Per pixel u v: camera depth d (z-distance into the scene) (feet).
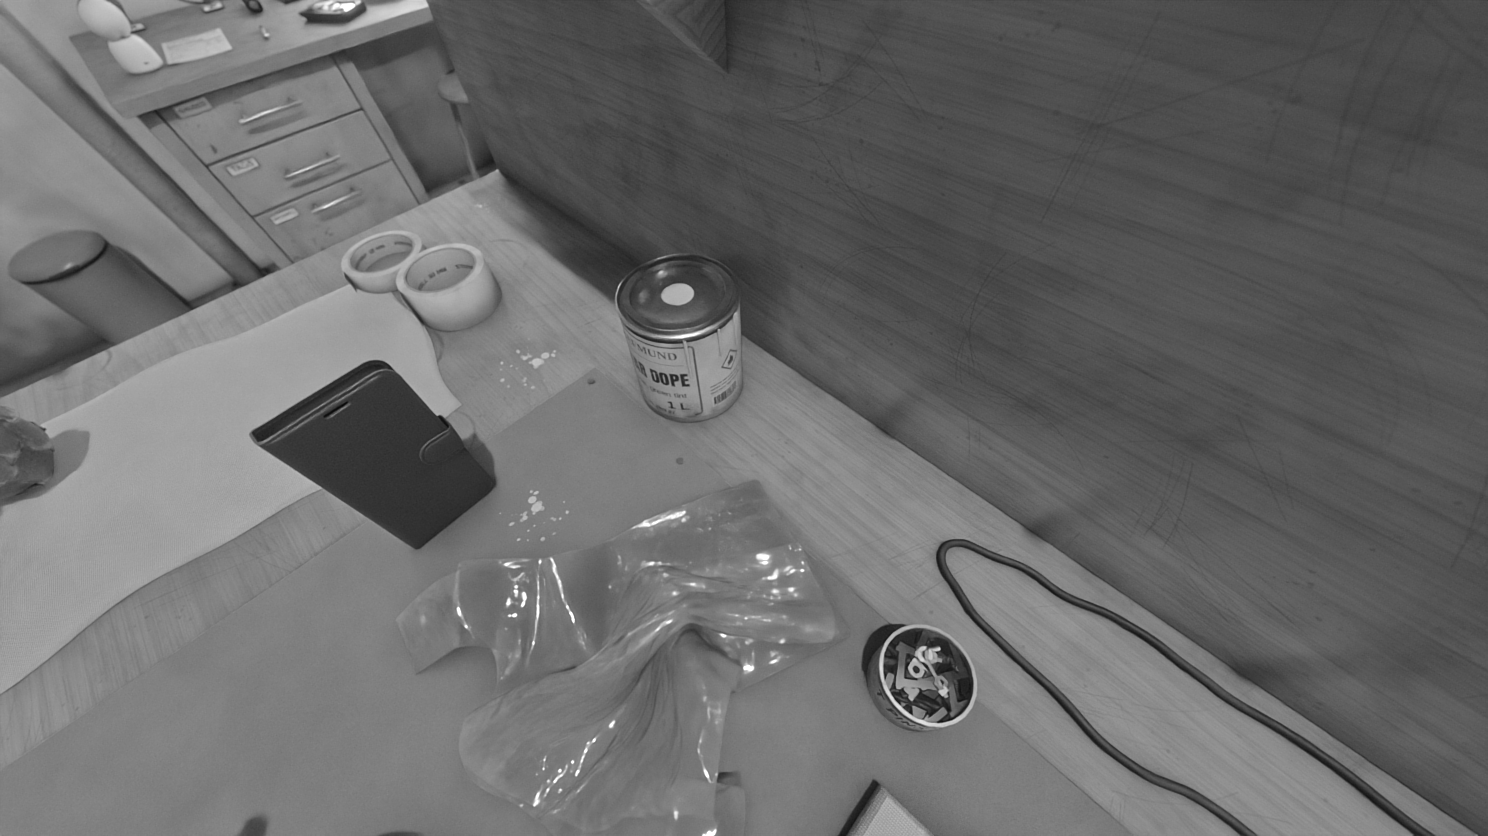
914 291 1.158
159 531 1.491
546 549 1.392
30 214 5.271
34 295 5.603
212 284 6.605
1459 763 0.924
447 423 1.287
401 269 1.883
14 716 1.226
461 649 1.254
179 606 1.362
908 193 1.020
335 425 1.044
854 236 1.186
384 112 6.830
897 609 1.273
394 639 1.275
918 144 0.944
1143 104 0.688
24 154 5.036
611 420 1.632
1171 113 0.674
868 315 1.312
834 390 1.630
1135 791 1.047
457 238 2.259
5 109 4.819
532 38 1.641
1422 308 0.620
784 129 1.143
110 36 3.950
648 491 1.480
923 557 1.345
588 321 1.917
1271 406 0.795
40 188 5.221
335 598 1.342
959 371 1.207
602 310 1.948
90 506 1.551
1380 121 0.558
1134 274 0.820
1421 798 1.020
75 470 1.630
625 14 1.279
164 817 1.087
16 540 1.496
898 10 0.832
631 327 1.340
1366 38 0.532
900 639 1.099
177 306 5.972
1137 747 1.089
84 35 4.771
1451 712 0.880
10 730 1.209
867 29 0.885
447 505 1.396
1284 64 0.581
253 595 1.370
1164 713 1.122
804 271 1.386
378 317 1.979
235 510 1.519
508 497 1.490
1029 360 1.054
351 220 5.451
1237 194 0.676
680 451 1.553
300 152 4.848
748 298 1.662
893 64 0.889
